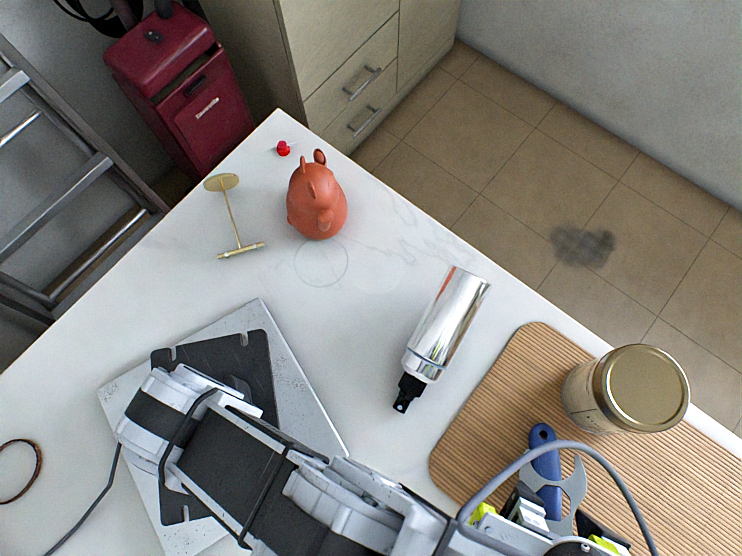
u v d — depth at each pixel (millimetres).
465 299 502
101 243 1593
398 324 570
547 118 1713
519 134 1695
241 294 585
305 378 539
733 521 496
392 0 1290
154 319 577
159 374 379
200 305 581
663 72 1403
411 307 576
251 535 286
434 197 1624
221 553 498
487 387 542
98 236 1596
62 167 1328
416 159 1671
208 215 618
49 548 502
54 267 1527
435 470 516
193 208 621
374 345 563
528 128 1702
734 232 1567
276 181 632
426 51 1653
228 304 581
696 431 524
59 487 520
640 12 1316
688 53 1316
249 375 531
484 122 1713
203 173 1296
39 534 506
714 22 1216
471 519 415
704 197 1608
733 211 1590
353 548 228
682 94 1416
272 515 244
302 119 1338
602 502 504
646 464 514
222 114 1208
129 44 1011
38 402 549
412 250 598
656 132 1572
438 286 526
